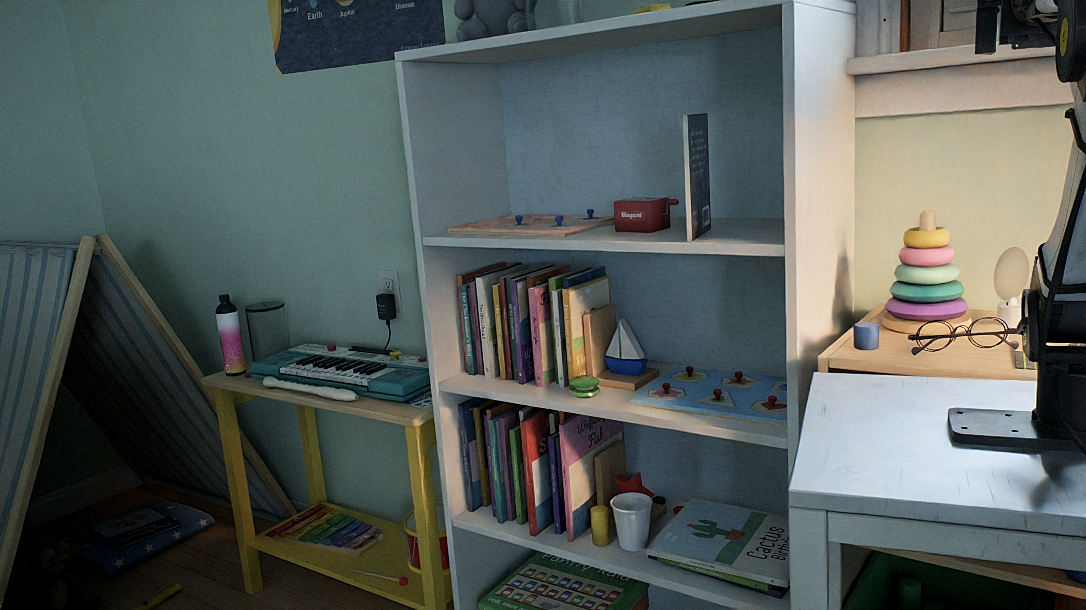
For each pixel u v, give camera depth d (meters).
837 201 1.334
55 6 2.751
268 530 2.283
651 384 1.526
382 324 2.200
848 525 0.675
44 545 2.153
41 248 2.048
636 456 1.782
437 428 1.697
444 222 1.662
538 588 1.788
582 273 1.592
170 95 2.528
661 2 1.559
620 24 1.269
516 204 1.824
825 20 1.227
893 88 1.346
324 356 2.079
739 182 1.518
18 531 1.856
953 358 1.106
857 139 1.409
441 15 1.865
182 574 2.398
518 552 1.939
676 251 1.300
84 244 1.942
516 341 1.604
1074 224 0.596
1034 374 1.022
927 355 1.126
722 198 1.544
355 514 2.336
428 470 1.775
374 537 2.165
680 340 1.659
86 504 2.911
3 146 2.650
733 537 1.502
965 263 1.355
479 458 1.756
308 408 2.368
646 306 1.688
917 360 1.108
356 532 2.175
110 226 2.897
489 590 1.857
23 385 1.997
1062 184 1.257
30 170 2.716
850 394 0.895
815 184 1.237
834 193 1.318
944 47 1.338
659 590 1.823
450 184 1.671
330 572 2.041
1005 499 0.643
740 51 1.466
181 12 2.408
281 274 2.404
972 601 1.389
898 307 1.243
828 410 0.853
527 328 1.617
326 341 2.351
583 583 1.794
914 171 1.369
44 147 2.746
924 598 1.433
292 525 2.249
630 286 1.700
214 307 2.638
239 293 2.544
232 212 2.476
